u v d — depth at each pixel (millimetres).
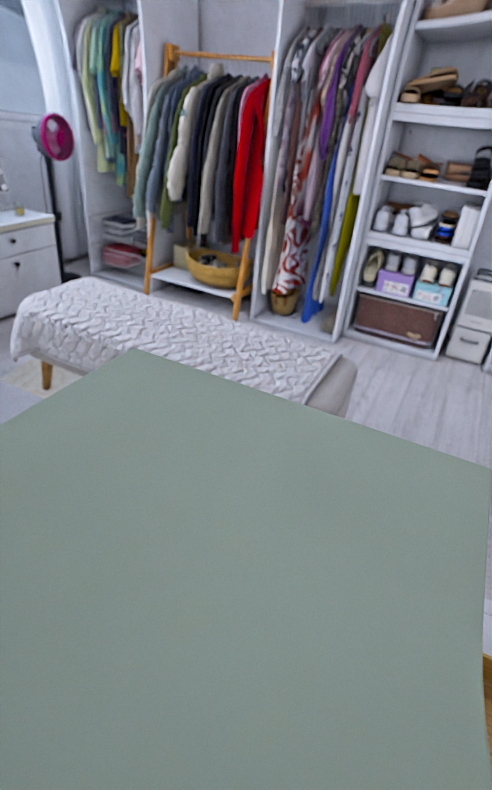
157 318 1828
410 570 241
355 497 283
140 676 184
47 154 2817
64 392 352
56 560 227
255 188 2603
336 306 3323
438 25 2101
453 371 2677
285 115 2467
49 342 1830
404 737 176
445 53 2417
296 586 227
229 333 1771
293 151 2498
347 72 2227
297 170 2455
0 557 225
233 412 349
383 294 2746
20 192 3163
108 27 2712
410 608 222
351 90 2292
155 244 3193
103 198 3365
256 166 2577
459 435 2125
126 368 391
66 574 221
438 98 2429
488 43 2345
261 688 185
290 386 1484
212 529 252
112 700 176
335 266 2771
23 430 309
